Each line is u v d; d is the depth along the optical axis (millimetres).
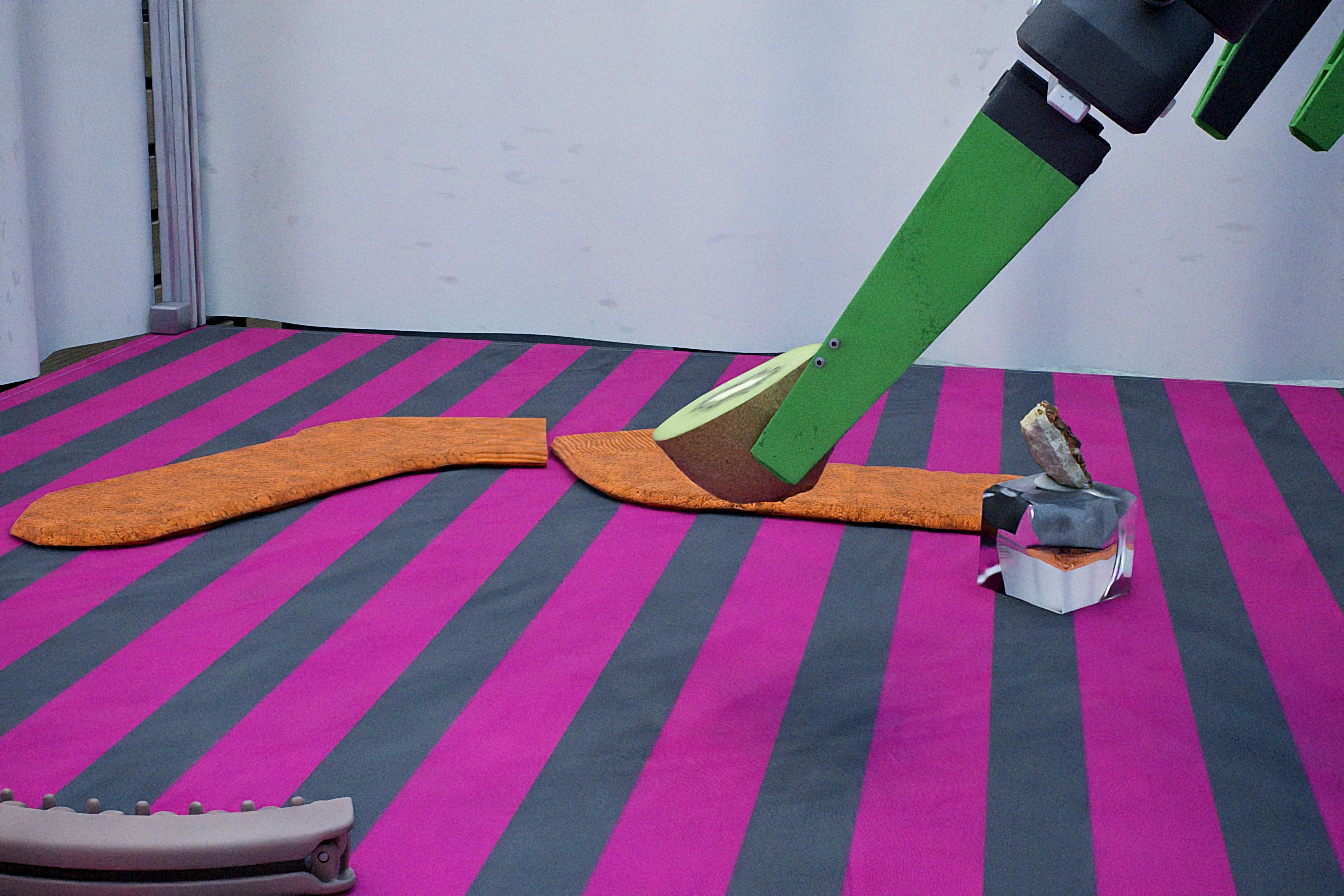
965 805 500
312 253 1152
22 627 620
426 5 1103
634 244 1114
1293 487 830
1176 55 442
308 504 771
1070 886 456
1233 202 1033
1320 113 619
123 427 895
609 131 1104
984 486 787
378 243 1143
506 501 782
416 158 1126
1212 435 925
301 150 1139
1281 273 1042
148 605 644
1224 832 487
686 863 464
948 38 1055
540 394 985
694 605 656
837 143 1088
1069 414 964
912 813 494
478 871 457
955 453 878
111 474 811
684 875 457
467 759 523
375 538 726
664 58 1083
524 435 865
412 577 680
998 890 453
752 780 513
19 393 962
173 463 831
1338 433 935
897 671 597
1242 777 521
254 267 1178
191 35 1113
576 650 609
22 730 536
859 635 629
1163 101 441
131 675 580
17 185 972
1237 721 561
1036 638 630
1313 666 609
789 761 526
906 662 605
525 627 630
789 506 763
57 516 720
